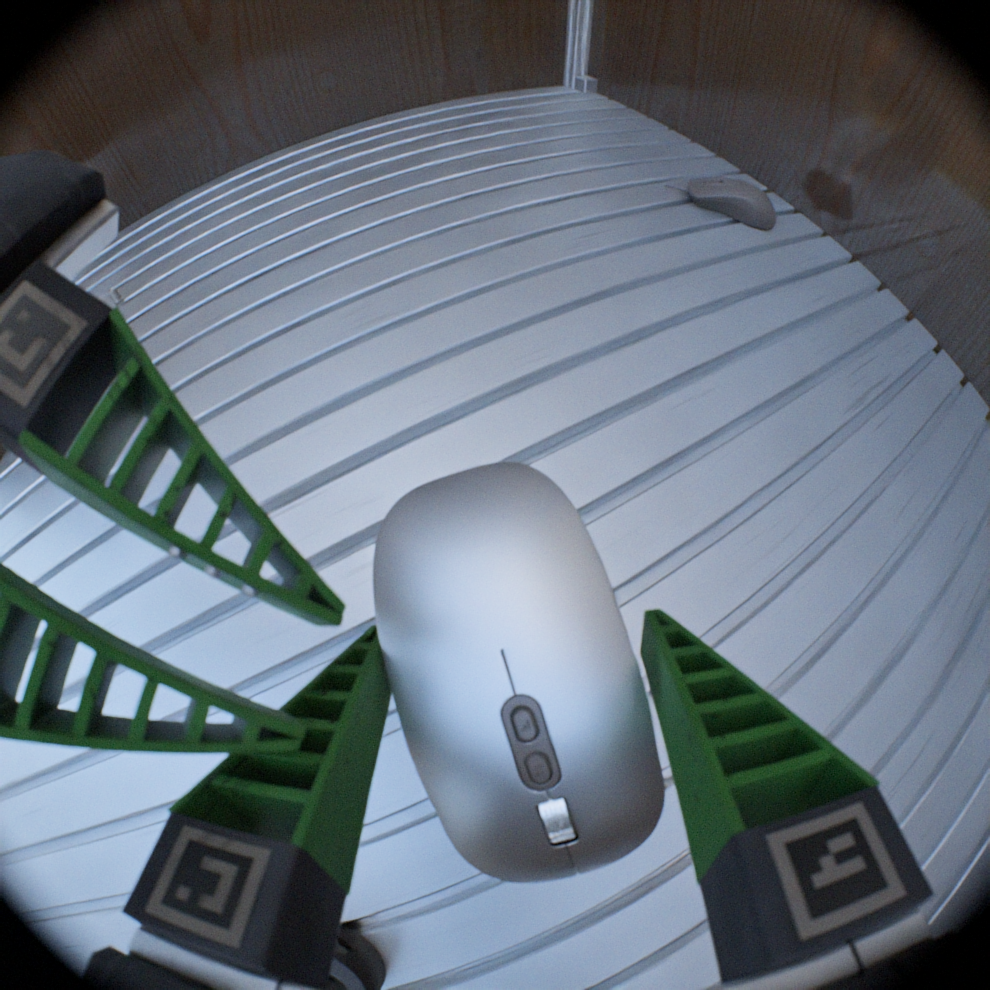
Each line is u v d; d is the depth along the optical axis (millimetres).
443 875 174
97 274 397
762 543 246
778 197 434
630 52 468
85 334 54
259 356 311
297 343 315
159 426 62
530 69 551
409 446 275
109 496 54
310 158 471
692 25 357
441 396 291
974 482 263
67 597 229
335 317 326
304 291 342
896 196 296
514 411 285
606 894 168
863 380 304
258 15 311
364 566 244
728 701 76
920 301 336
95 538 250
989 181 193
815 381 316
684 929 154
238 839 52
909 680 202
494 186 410
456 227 382
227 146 449
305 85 433
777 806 62
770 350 313
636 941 153
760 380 299
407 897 168
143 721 50
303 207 409
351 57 426
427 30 432
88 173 54
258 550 70
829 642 224
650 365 302
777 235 390
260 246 380
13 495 264
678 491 261
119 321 58
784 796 61
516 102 542
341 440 278
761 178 443
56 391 51
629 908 163
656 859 175
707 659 91
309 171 450
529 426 280
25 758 174
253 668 218
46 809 161
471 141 467
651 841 179
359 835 73
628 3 399
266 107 432
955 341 314
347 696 88
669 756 84
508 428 280
